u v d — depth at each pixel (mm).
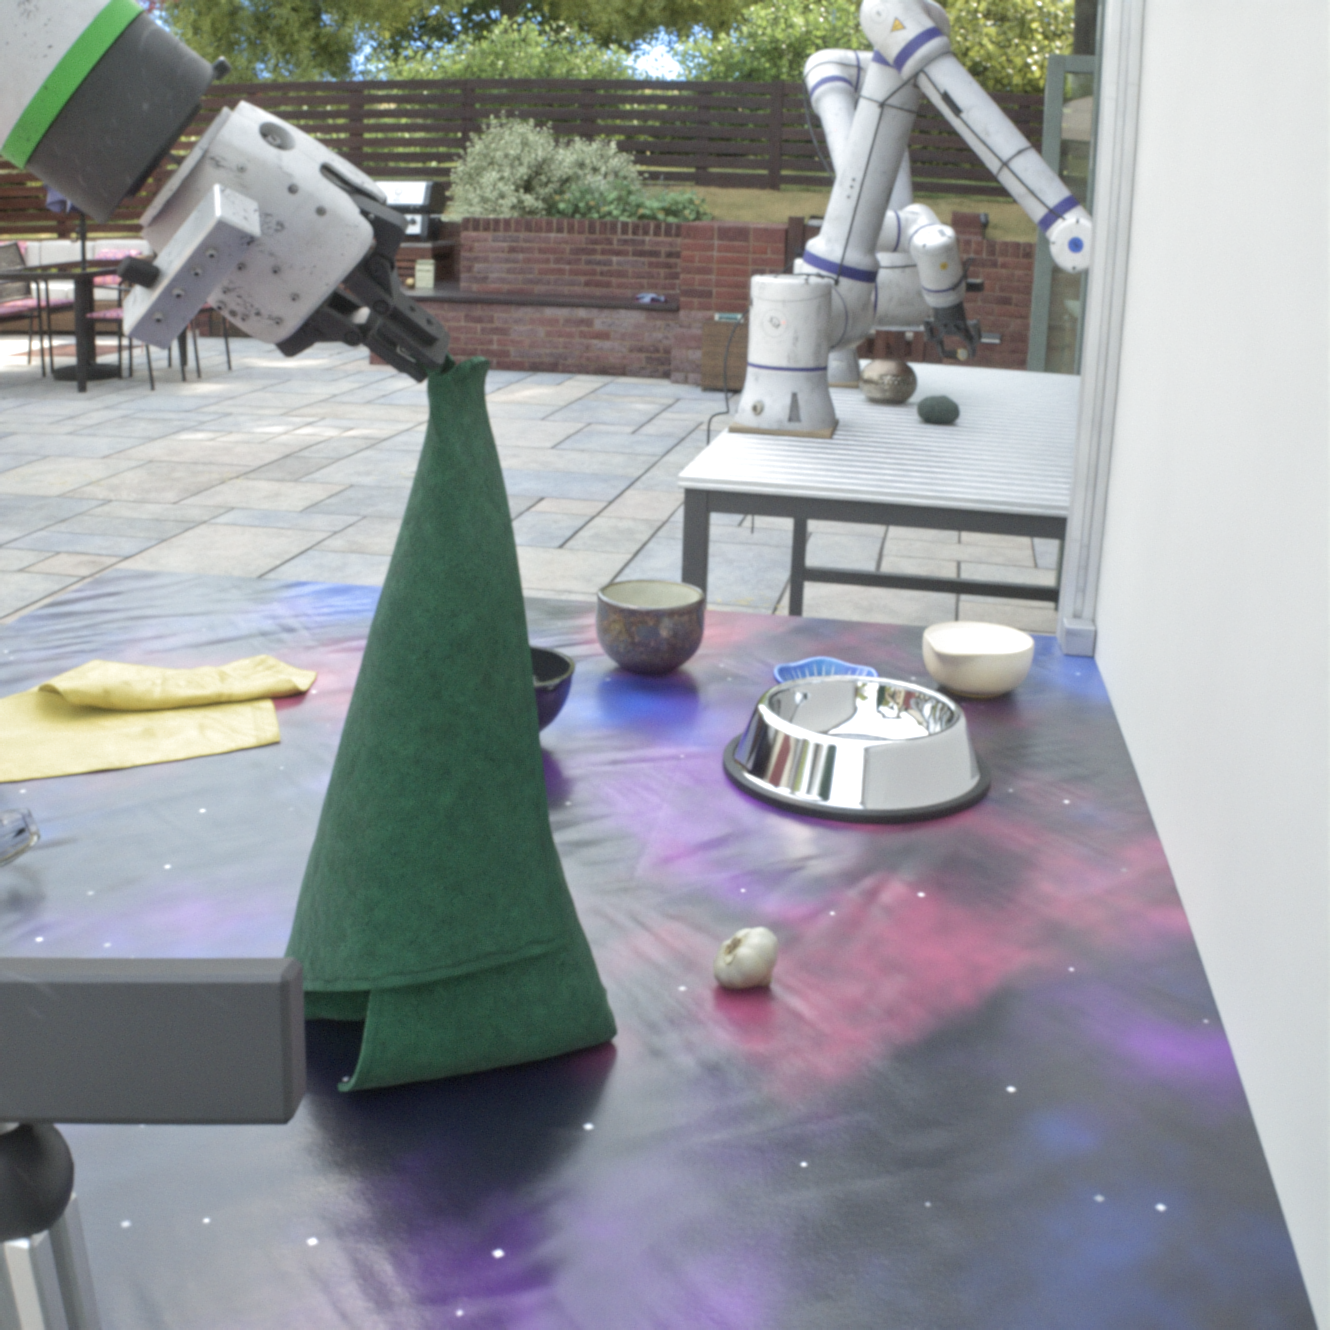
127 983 266
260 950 1059
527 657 882
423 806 866
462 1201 803
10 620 4444
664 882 1192
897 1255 770
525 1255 763
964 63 16002
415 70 15018
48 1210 277
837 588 5090
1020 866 1237
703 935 1110
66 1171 282
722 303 9897
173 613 1849
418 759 862
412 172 12818
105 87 692
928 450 2848
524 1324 712
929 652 1641
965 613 4852
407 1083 911
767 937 1029
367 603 1917
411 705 858
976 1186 828
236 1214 779
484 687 866
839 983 1048
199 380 9618
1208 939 1069
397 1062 885
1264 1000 898
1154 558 1429
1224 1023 993
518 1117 882
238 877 1168
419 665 854
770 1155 855
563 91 14513
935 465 2698
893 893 1185
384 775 866
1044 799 1375
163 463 6879
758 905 1159
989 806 1356
